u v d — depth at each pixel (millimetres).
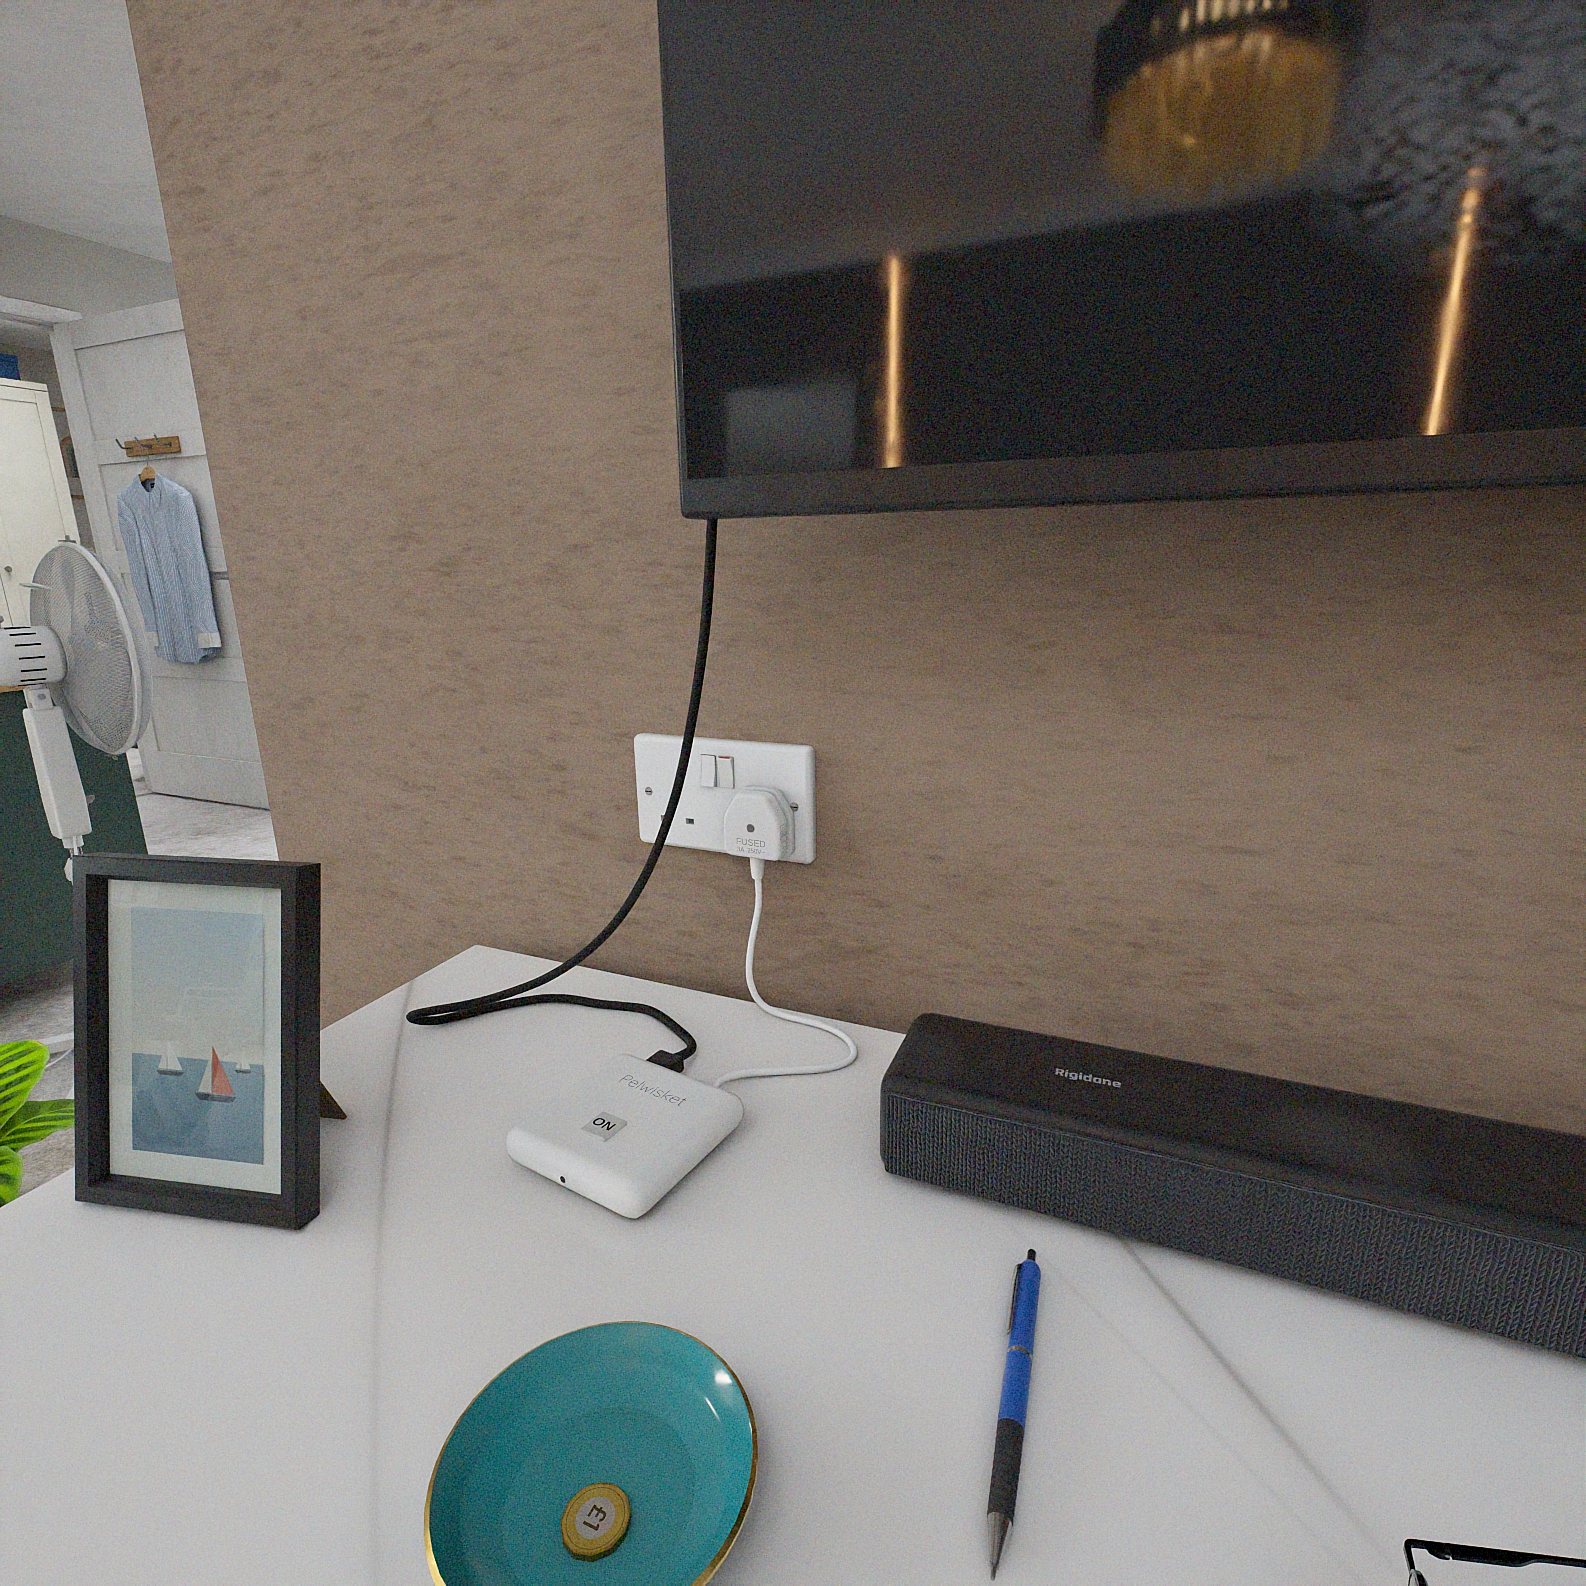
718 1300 385
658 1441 319
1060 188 361
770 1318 376
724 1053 577
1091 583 503
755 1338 366
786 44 390
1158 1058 454
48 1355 364
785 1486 307
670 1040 594
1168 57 336
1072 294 369
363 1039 602
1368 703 462
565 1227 429
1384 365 332
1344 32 314
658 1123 469
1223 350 352
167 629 3706
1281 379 346
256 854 3229
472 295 624
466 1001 607
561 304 597
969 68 364
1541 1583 275
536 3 553
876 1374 349
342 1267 407
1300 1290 385
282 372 715
